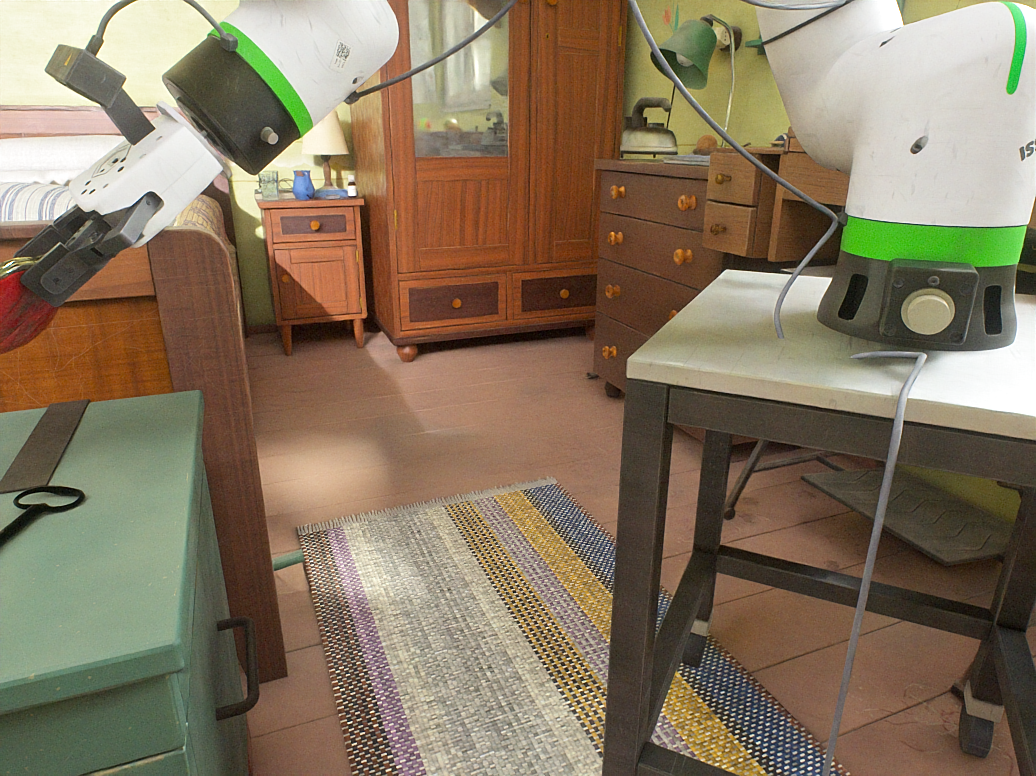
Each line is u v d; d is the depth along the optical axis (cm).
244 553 93.6
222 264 81.1
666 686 74.4
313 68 55.5
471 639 109.5
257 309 276.9
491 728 93.7
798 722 94.9
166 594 41.4
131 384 82.5
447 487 158.0
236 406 86.9
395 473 164.4
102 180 51.8
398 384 222.9
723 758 89.2
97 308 78.6
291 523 143.0
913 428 44.9
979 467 43.8
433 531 139.4
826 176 109.7
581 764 87.8
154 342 82.0
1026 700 71.3
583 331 284.3
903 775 86.9
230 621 68.5
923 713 96.3
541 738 91.6
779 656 106.9
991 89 48.7
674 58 184.2
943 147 50.8
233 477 89.7
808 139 71.0
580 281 257.0
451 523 142.3
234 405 86.8
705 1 203.3
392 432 187.0
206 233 79.5
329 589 121.4
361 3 56.0
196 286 80.8
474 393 215.6
